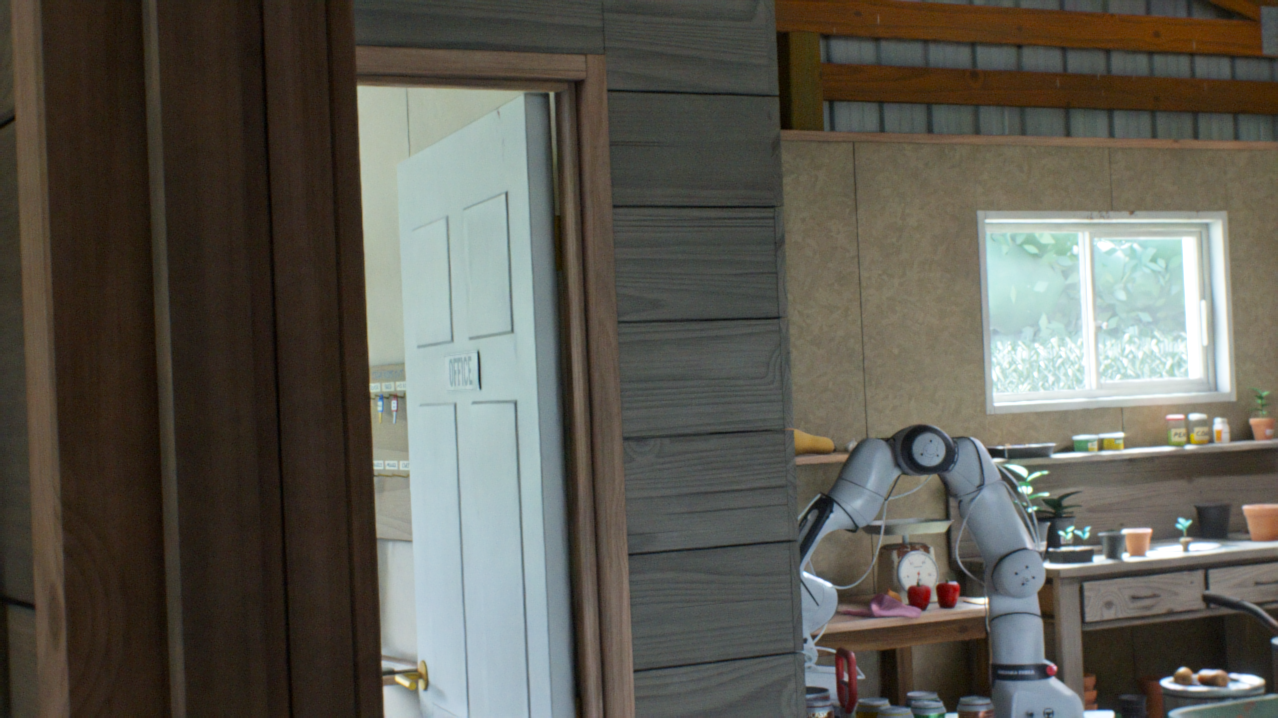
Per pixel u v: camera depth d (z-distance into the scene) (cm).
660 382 338.5
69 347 73.3
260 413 76.5
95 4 74.1
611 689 332.6
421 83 324.0
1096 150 835.0
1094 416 829.8
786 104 772.8
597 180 333.8
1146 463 838.0
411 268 426.4
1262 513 799.9
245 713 74.5
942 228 797.9
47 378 73.2
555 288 343.0
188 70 74.3
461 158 383.5
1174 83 876.7
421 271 416.1
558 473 342.3
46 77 73.2
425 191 412.0
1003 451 789.0
